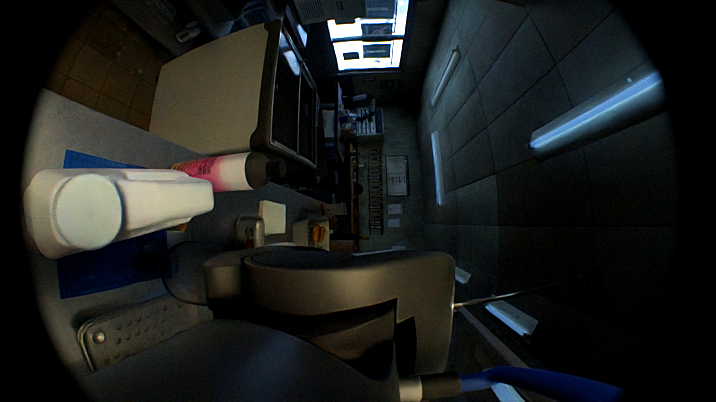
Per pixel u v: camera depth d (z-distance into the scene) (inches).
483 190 68.99
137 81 26.34
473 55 60.57
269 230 23.62
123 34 18.72
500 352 12.10
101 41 14.63
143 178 4.14
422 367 2.60
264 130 27.03
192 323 10.43
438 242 125.46
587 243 24.24
